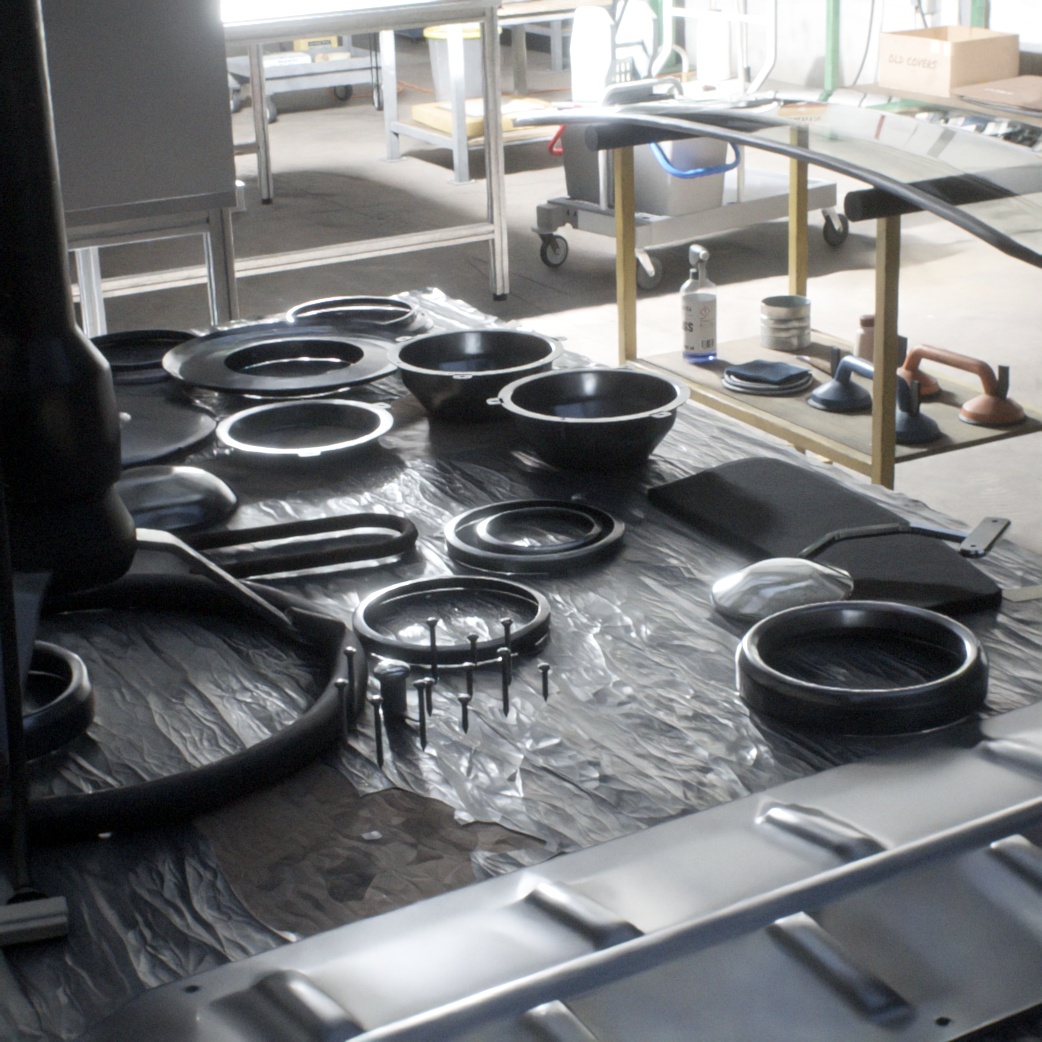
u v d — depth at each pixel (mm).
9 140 1307
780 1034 1052
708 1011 1066
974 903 1155
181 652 1559
